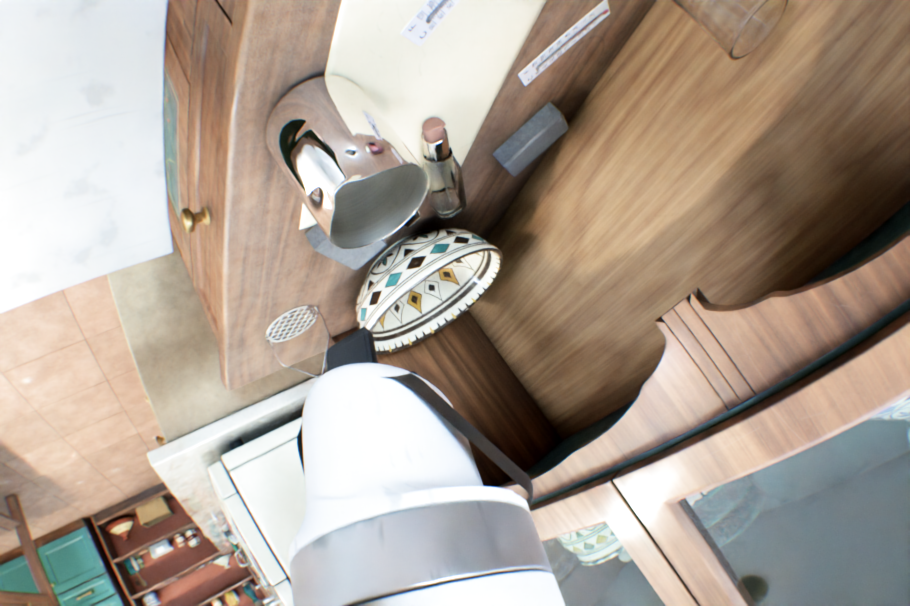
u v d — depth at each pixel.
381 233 0.353
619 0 0.413
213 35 0.346
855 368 0.198
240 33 0.240
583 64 0.492
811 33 0.335
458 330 0.864
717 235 0.504
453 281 0.746
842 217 0.384
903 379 0.176
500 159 0.552
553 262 0.709
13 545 2.293
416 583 0.091
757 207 0.455
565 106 0.558
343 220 0.351
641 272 0.601
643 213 0.569
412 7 0.296
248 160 0.331
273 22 0.243
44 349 1.345
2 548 2.193
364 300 0.579
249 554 1.059
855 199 0.366
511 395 0.833
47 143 0.209
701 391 0.302
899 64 0.276
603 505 0.381
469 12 0.331
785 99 0.387
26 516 2.146
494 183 0.633
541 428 0.821
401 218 0.353
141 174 0.286
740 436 0.266
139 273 0.891
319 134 0.282
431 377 0.783
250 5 0.223
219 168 0.341
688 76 0.458
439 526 0.102
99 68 0.199
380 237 0.352
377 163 0.281
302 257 0.498
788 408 0.236
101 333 1.534
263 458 0.855
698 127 0.474
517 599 0.094
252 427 0.873
